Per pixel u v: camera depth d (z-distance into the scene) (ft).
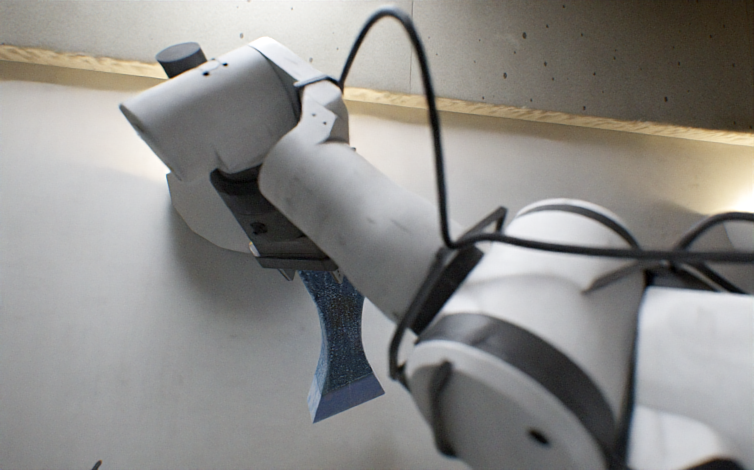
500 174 2.500
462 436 0.440
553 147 2.601
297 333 2.139
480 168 2.478
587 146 2.653
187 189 1.790
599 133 2.686
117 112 2.105
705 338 0.375
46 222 1.974
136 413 1.944
